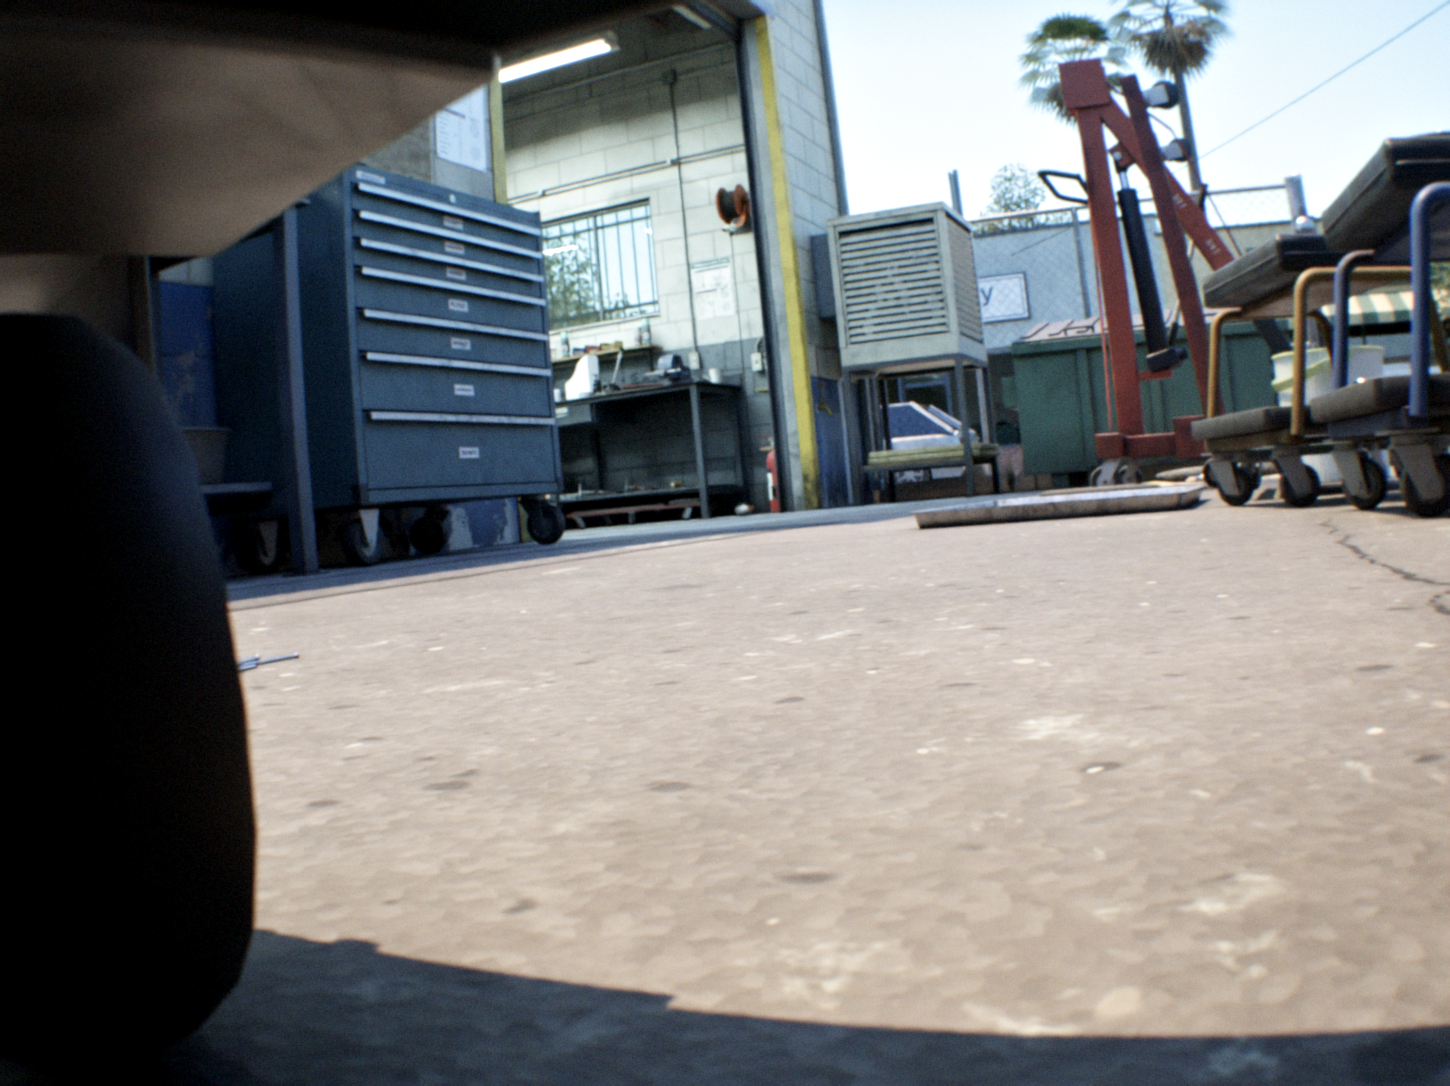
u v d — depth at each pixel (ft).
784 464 23.895
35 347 0.374
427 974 0.551
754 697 1.339
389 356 9.608
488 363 11.080
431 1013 0.502
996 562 3.241
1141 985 0.458
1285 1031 0.388
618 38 28.023
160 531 0.360
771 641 1.871
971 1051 0.422
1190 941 0.495
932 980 0.498
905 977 0.505
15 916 0.320
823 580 3.158
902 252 23.137
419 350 10.082
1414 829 0.584
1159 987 0.452
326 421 9.407
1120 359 11.870
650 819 0.835
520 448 11.405
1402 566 1.998
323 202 9.306
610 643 2.050
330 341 9.338
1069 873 0.619
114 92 0.268
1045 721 1.038
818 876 0.669
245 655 2.366
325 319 9.349
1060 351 21.434
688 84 27.330
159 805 0.344
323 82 0.293
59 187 0.333
